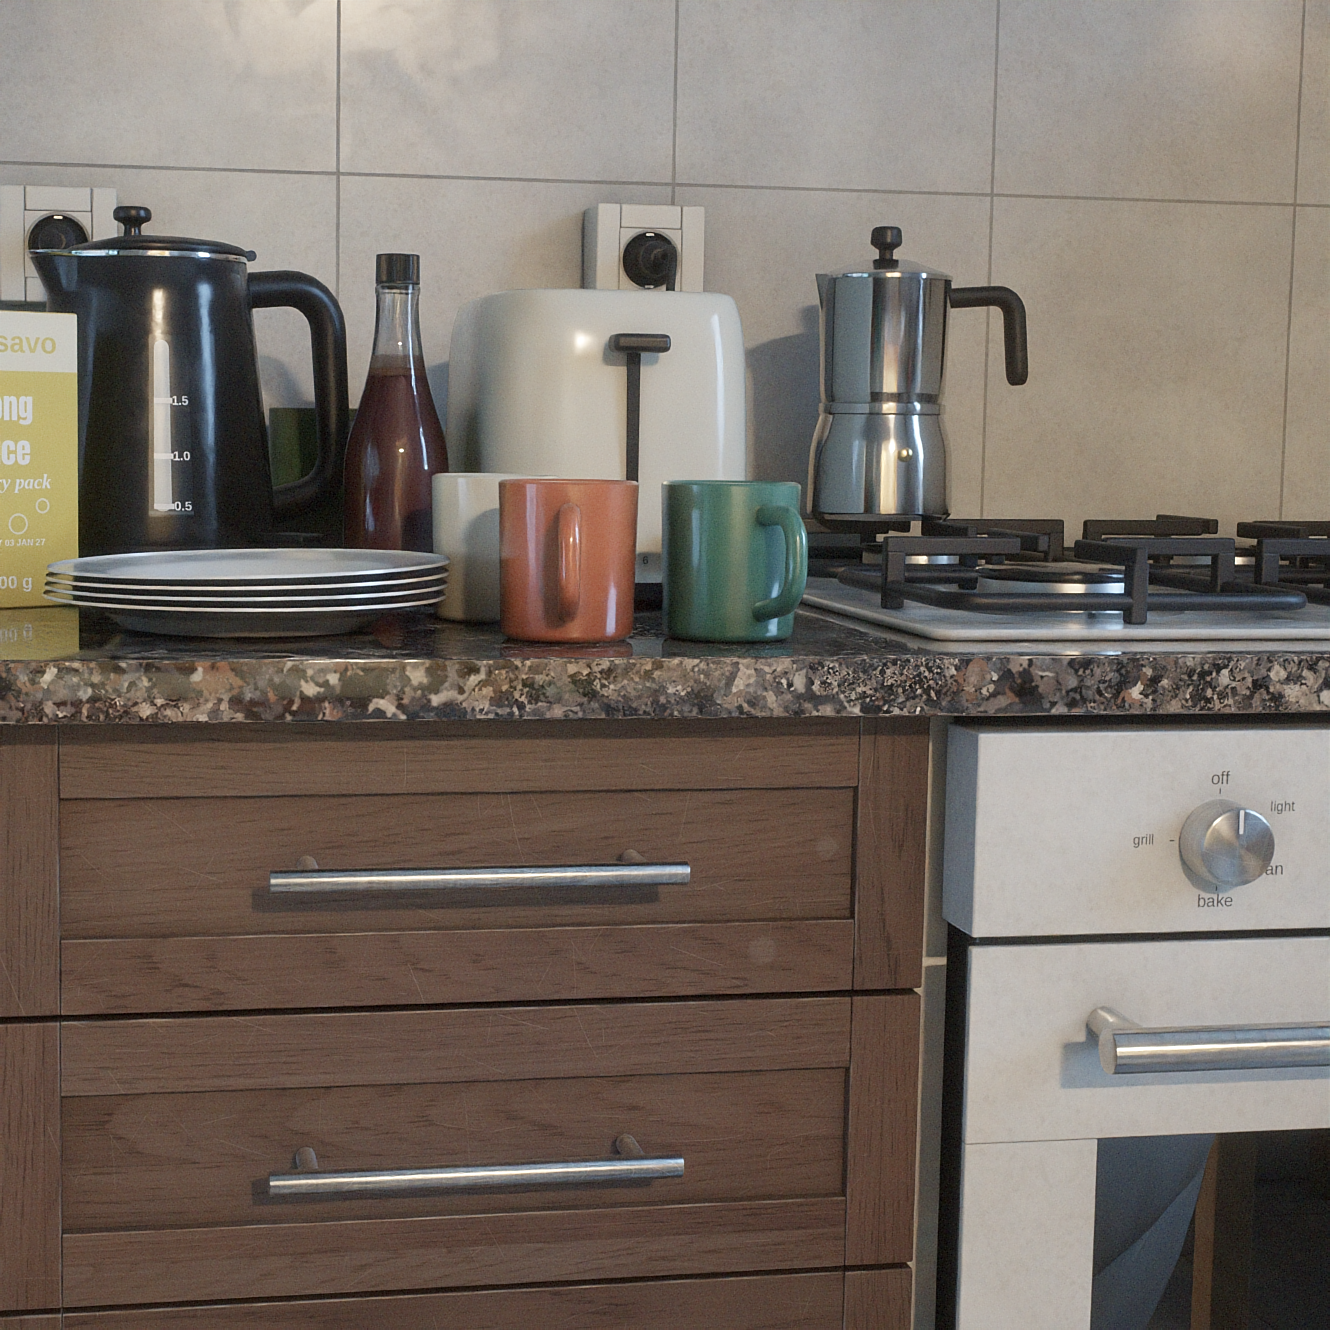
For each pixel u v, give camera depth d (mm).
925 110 1698
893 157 1698
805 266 1694
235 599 1073
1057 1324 1131
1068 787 1103
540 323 1311
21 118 1586
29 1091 1072
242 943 1083
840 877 1140
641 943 1117
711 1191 1145
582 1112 1129
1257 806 1122
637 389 1311
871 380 1500
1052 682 1099
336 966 1092
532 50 1643
